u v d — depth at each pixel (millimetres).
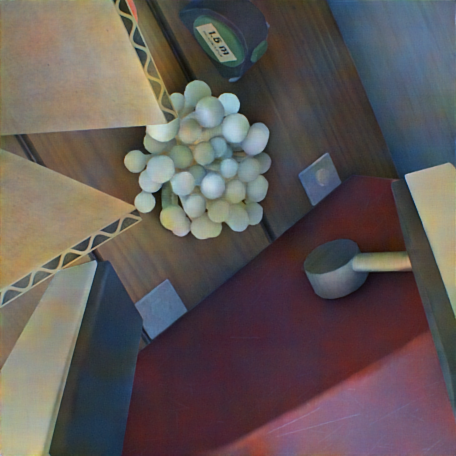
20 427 67
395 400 425
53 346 77
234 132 490
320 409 412
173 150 474
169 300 562
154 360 530
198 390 471
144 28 519
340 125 645
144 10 516
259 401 432
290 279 544
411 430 440
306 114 620
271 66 591
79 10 144
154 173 461
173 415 458
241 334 508
